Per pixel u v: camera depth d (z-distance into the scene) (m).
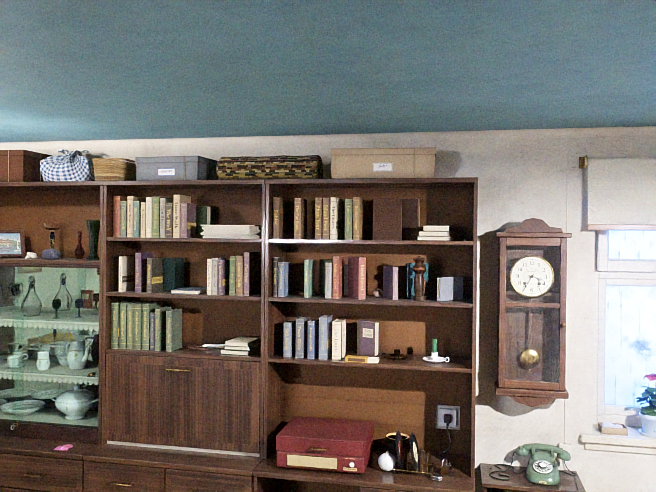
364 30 1.622
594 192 2.993
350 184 3.027
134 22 1.578
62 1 1.439
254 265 3.211
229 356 3.101
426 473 2.844
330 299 2.993
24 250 3.573
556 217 3.087
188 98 2.453
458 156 3.185
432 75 2.068
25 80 2.189
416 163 2.938
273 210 3.099
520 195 3.122
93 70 2.046
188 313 3.468
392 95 2.367
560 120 2.837
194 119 2.900
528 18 1.522
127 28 1.624
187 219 3.214
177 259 3.388
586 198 3.057
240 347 3.141
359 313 3.267
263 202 3.057
